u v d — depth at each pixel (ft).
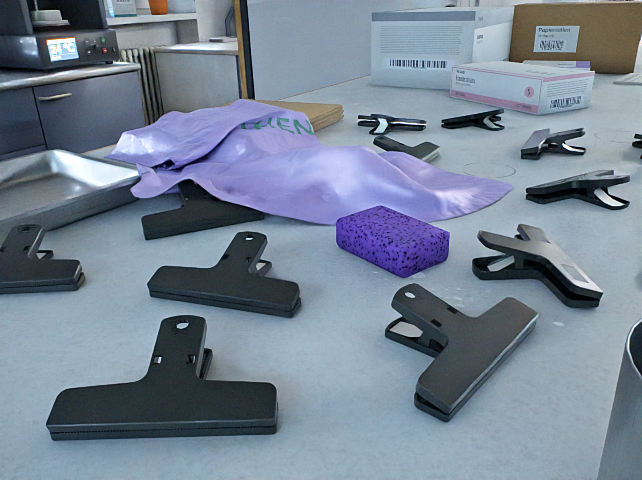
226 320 1.226
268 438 0.894
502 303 1.143
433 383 0.926
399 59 4.098
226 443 0.887
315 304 1.278
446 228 1.662
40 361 1.108
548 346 1.099
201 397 0.914
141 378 1.047
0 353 1.138
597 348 1.088
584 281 1.239
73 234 1.713
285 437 0.895
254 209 1.746
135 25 11.522
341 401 0.970
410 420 0.921
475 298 1.279
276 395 0.916
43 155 2.276
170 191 1.881
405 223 1.473
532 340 1.119
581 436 0.876
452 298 1.283
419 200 1.718
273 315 1.233
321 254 1.523
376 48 4.162
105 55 8.215
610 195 1.831
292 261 1.489
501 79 3.275
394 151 2.241
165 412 0.895
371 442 0.879
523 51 4.680
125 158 2.493
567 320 1.183
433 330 1.048
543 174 2.113
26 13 7.296
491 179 2.061
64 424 0.884
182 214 1.696
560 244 1.533
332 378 1.029
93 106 7.983
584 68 3.774
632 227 1.624
